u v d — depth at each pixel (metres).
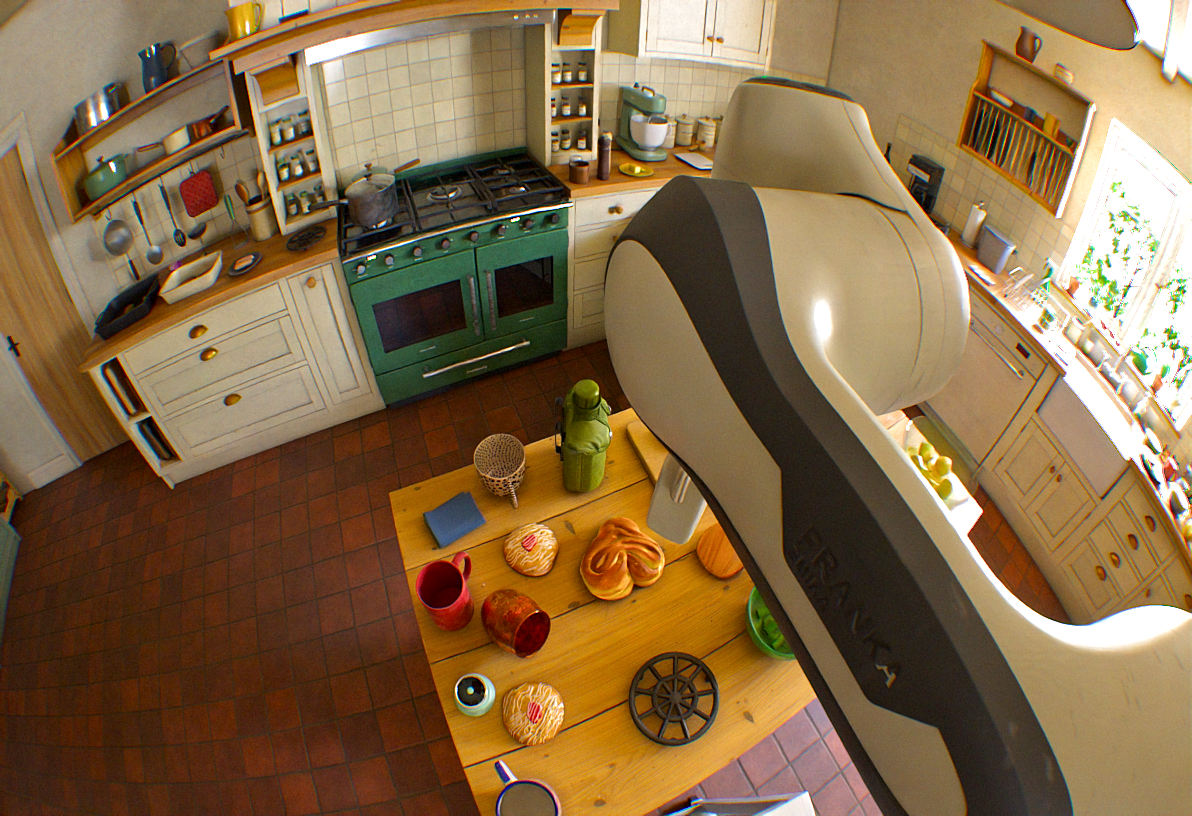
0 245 0.824
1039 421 1.479
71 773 0.629
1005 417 1.688
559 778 0.556
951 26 1.539
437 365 2.152
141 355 1.352
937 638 0.065
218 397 1.691
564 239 2.026
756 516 0.118
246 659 1.341
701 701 0.637
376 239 1.665
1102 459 1.090
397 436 2.153
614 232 2.161
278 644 1.414
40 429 1.476
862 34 2.185
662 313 0.138
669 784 0.547
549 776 0.558
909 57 1.941
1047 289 1.541
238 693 1.238
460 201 1.880
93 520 1.577
